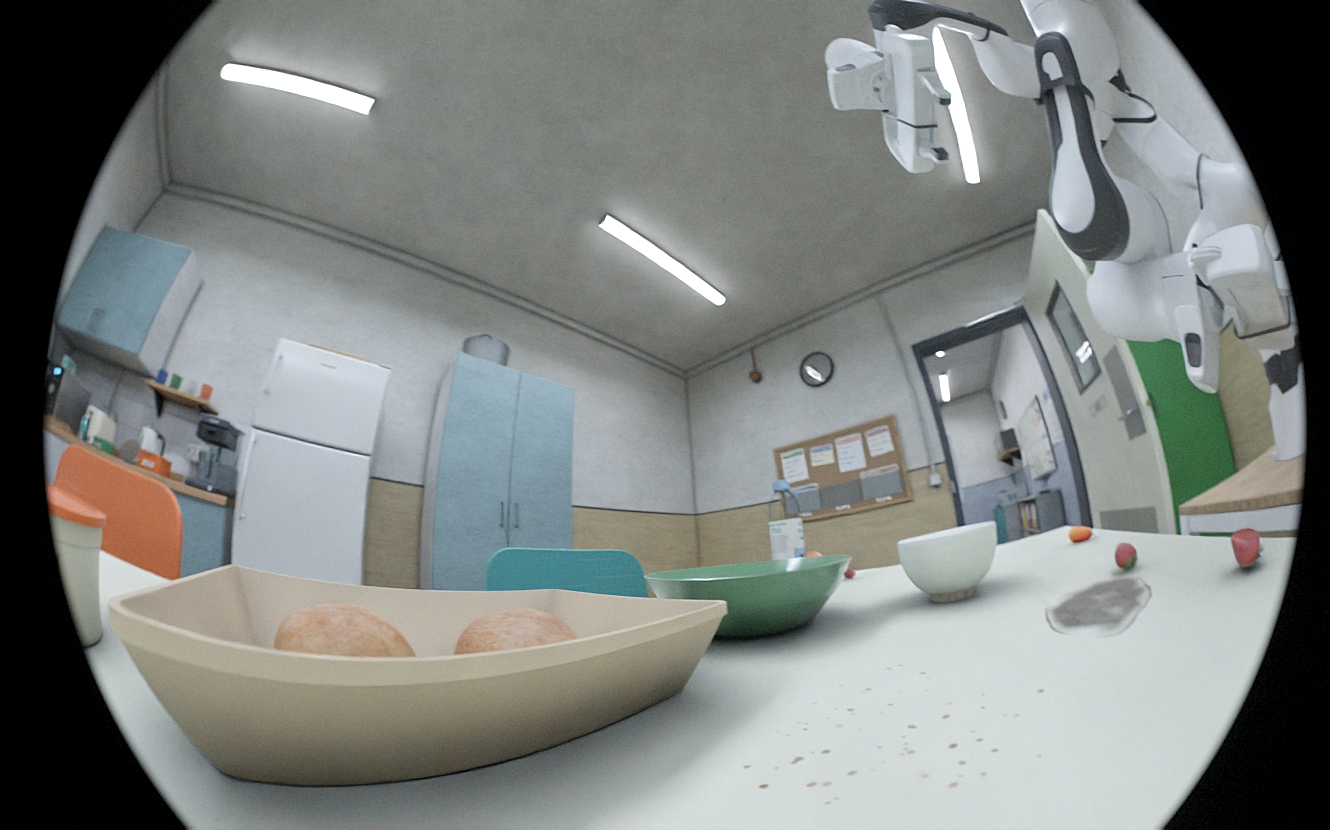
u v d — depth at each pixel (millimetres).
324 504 937
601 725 136
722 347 3555
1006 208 1558
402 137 1112
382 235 1683
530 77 1037
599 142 1468
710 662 249
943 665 144
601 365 3145
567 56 971
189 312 625
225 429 710
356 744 50
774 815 65
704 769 100
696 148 1548
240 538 604
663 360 3740
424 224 1723
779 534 625
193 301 642
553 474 1978
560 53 949
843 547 2453
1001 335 3072
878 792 63
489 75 966
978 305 1989
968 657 140
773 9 764
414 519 1681
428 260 2022
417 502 1723
